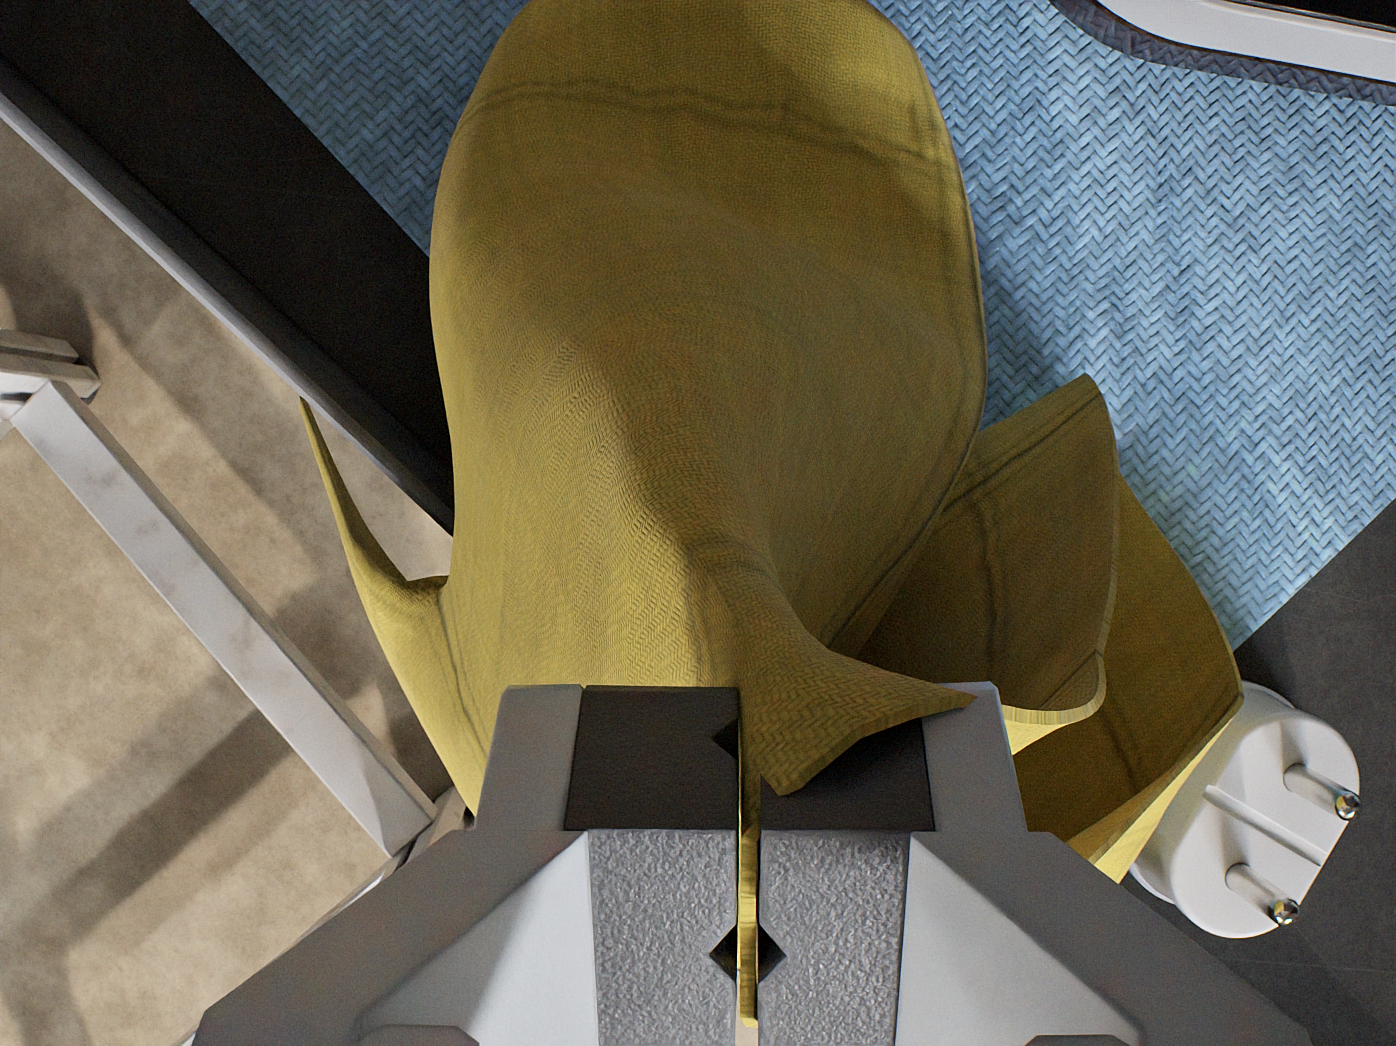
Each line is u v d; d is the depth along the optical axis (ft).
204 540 4.058
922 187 0.822
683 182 0.806
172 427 4.041
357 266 1.052
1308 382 0.987
